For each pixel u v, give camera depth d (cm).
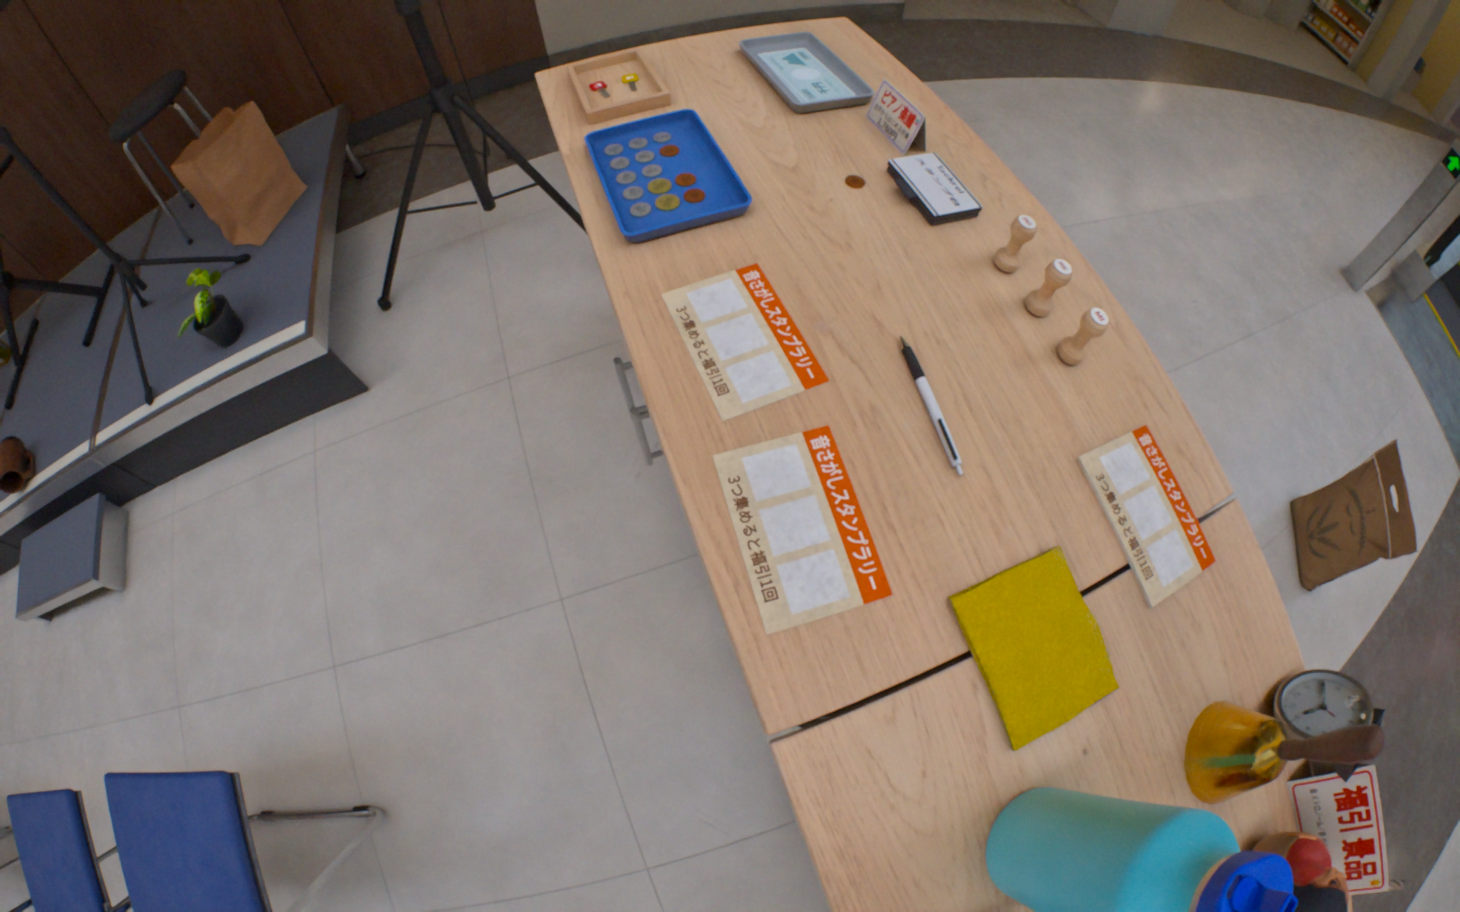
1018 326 50.9
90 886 53.0
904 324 51.3
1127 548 41.2
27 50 78.4
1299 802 29.1
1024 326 50.9
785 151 61.9
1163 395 47.4
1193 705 35.7
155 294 133.5
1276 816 29.9
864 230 56.3
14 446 104.3
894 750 37.1
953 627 40.4
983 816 34.5
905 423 47.3
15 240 131.9
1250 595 38.7
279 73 155.3
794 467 46.0
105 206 153.9
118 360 123.8
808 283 53.6
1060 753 35.8
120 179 149.4
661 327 52.1
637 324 52.4
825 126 63.9
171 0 106.0
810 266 54.4
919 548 43.0
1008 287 52.9
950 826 34.5
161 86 104.0
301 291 125.2
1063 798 29.9
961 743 36.9
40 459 112.0
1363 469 92.3
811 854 34.7
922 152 61.7
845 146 62.2
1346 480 98.3
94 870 56.3
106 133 129.8
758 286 53.5
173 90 103.6
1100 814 24.7
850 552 43.1
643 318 52.6
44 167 119.8
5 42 68.1
